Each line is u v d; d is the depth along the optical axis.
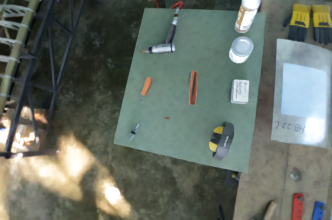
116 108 1.912
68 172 1.909
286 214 0.759
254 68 0.707
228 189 1.545
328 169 0.751
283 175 0.790
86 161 1.884
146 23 0.851
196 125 0.719
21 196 1.994
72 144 1.956
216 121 0.705
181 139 0.722
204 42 0.771
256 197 0.799
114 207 1.735
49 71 2.207
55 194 1.900
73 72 2.119
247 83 0.660
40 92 2.182
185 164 1.661
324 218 0.721
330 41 0.831
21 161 2.074
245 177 0.825
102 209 1.757
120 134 0.783
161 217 1.625
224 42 0.752
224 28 0.763
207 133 0.704
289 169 0.789
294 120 0.686
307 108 0.692
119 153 1.819
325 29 0.842
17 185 2.032
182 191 1.626
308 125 0.684
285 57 0.726
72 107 2.037
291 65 0.719
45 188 1.940
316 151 0.775
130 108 0.793
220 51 0.749
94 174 1.839
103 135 1.892
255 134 0.847
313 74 0.714
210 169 1.606
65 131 2.004
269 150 0.822
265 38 0.913
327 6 0.854
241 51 0.659
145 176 1.722
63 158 1.952
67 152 1.953
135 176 1.743
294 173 0.781
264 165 0.815
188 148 0.710
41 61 2.268
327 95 0.712
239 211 0.805
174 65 0.783
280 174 0.794
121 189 1.751
